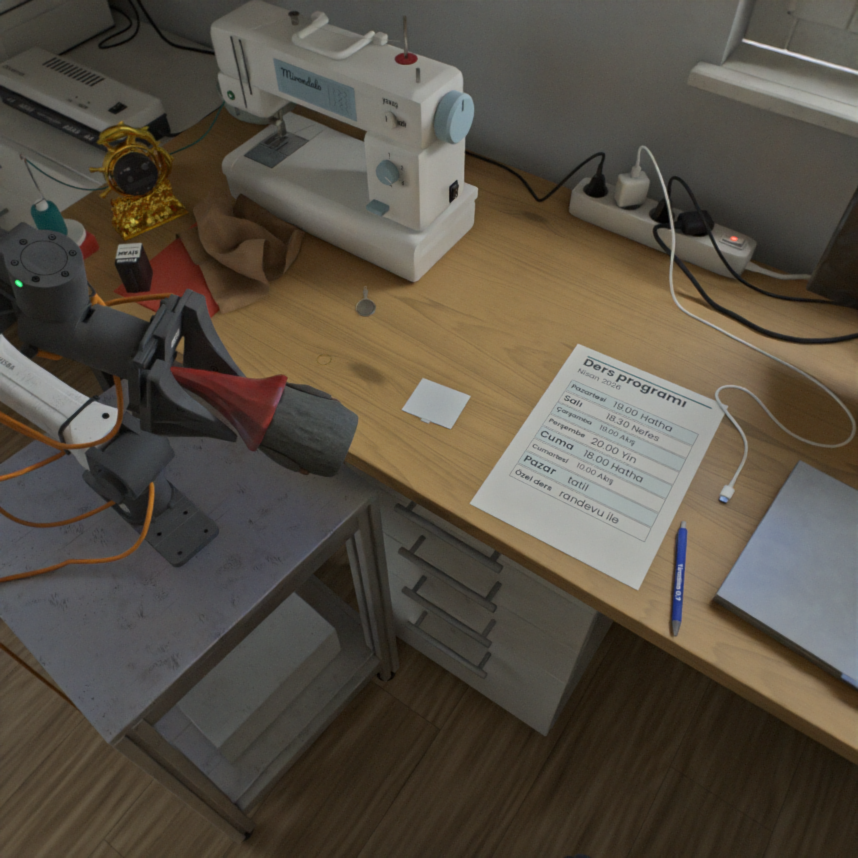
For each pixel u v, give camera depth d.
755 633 0.798
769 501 0.894
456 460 0.933
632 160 1.205
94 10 1.580
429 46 1.283
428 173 1.005
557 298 1.100
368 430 0.962
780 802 1.375
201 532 0.938
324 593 1.478
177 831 1.358
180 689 0.865
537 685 1.242
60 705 1.492
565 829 1.353
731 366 1.019
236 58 1.049
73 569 0.921
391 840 1.345
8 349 0.870
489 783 1.399
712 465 0.925
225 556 0.929
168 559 0.916
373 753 1.433
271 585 0.906
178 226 1.207
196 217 1.175
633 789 1.390
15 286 0.613
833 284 0.948
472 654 1.324
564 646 1.074
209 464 1.011
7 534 0.951
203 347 0.726
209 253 1.136
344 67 0.968
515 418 0.971
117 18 1.666
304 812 1.374
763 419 0.966
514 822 1.360
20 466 1.012
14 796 1.395
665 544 0.861
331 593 1.478
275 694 1.265
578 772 1.409
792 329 1.059
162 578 0.913
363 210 1.105
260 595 0.898
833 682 0.767
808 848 1.331
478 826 1.357
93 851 1.341
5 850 1.343
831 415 0.968
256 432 0.703
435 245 1.105
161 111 1.353
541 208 1.224
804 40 1.024
